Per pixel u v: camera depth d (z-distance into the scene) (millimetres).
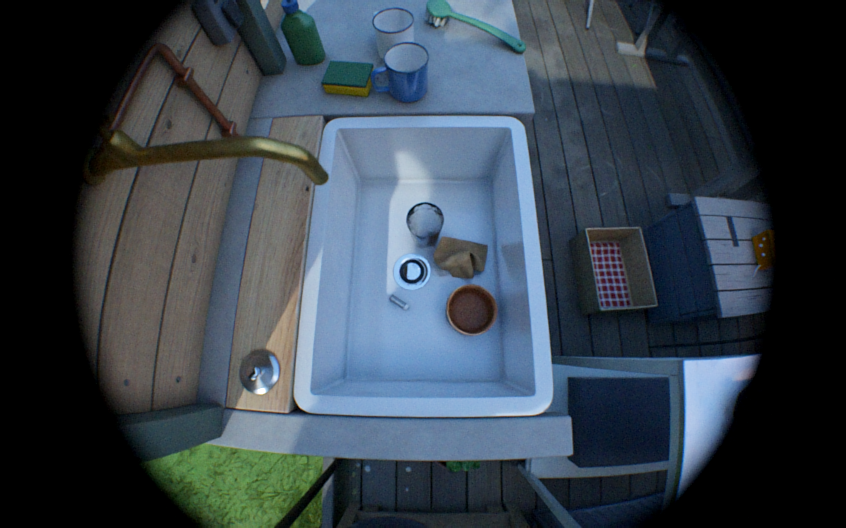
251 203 553
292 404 464
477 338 681
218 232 525
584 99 1722
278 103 621
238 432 439
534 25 1922
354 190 755
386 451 431
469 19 641
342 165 654
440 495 1161
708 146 1628
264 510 1406
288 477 1457
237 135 541
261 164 578
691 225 1068
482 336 682
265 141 264
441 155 696
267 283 508
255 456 1479
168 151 261
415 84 565
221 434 438
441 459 427
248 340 481
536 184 1558
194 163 457
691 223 1067
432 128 611
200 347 471
